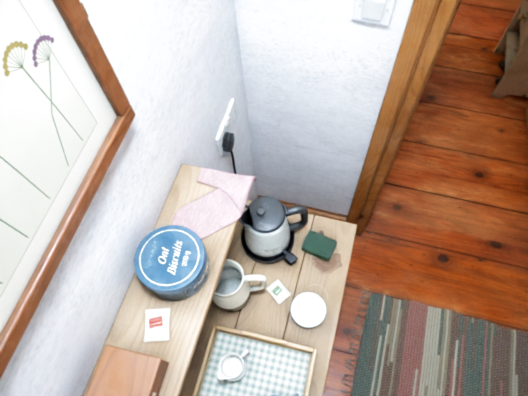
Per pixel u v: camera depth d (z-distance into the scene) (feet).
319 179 5.626
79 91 1.777
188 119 3.100
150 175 2.696
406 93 3.841
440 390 5.750
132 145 2.386
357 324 6.158
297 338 3.877
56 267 1.837
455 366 5.881
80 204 1.905
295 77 4.073
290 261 4.060
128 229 2.570
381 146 4.546
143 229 2.777
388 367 5.888
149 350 2.562
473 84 8.091
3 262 1.575
